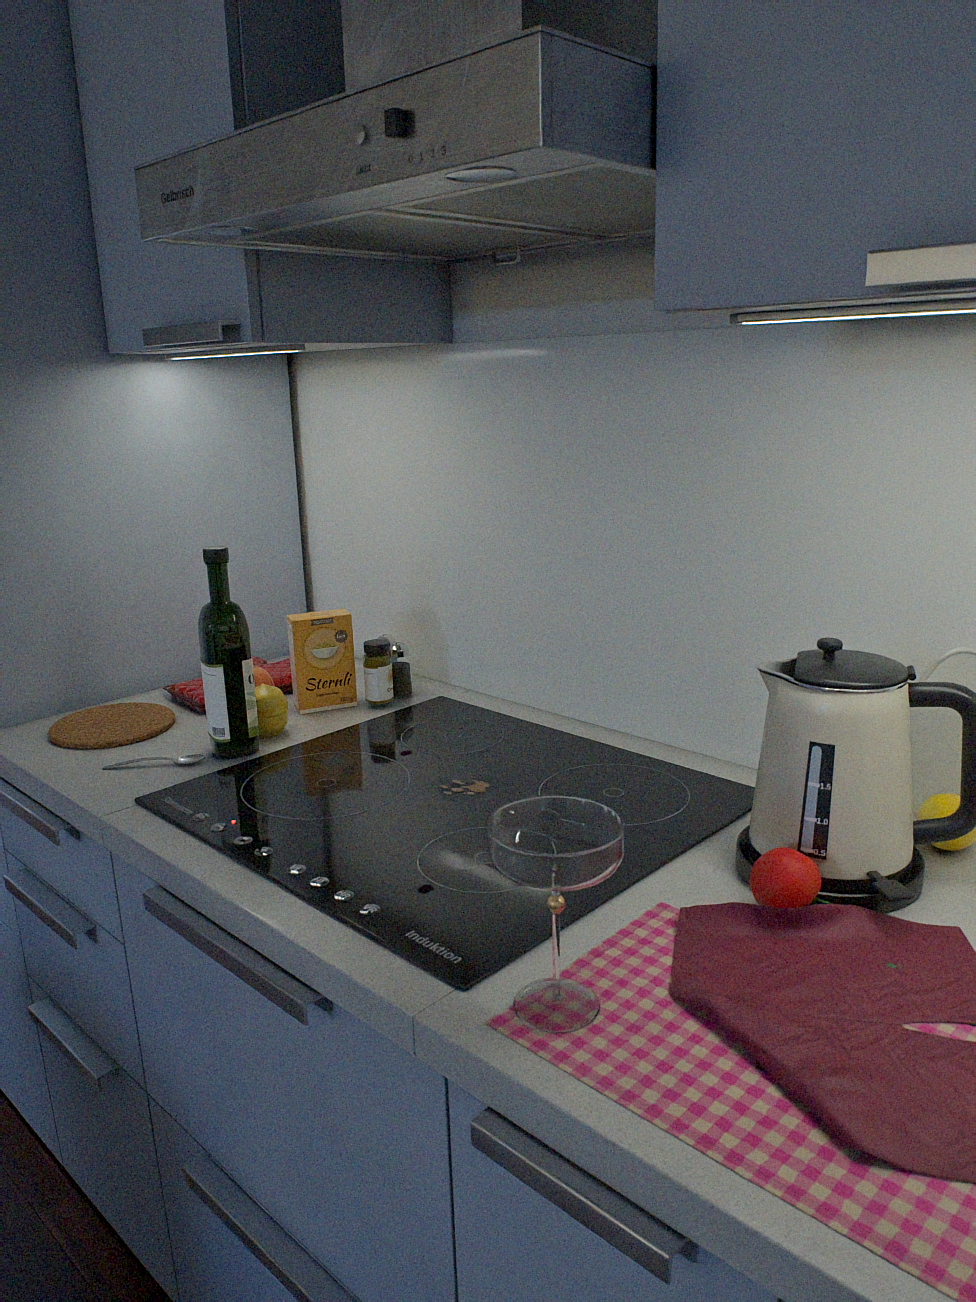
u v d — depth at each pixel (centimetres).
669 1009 78.5
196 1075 116.8
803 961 83.9
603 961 85.2
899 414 103.2
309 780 124.4
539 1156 69.6
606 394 128.8
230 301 124.1
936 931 87.8
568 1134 68.2
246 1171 112.7
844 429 107.7
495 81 71.4
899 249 64.4
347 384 165.0
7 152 134.6
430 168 77.6
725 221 75.7
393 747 134.6
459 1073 75.9
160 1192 135.2
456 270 143.2
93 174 141.3
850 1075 69.2
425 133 77.2
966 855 101.6
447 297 144.3
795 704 91.3
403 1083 84.7
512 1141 71.1
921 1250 56.1
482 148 73.6
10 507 143.3
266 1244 107.0
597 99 73.1
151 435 157.0
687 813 112.1
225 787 122.9
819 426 109.6
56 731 143.0
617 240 121.3
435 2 95.1
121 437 153.5
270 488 174.6
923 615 106.0
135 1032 128.1
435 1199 85.2
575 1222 72.2
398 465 160.4
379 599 171.4
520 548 145.4
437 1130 82.5
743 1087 69.6
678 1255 65.3
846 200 69.1
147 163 106.0
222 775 126.7
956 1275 54.5
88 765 132.5
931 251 63.0
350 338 133.2
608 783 120.9
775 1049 71.1
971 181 63.3
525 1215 76.4
